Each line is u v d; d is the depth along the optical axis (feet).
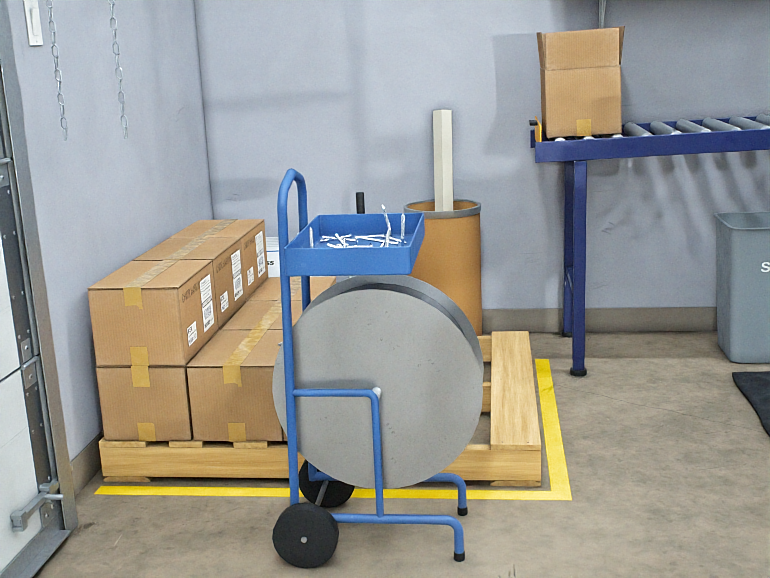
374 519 7.199
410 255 6.401
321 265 6.463
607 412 9.936
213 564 7.312
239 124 12.448
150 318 8.377
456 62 11.957
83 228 8.793
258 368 8.393
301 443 7.247
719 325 11.746
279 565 7.259
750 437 9.186
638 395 10.367
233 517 8.033
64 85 8.441
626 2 11.566
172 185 11.217
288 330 6.887
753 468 8.537
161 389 8.534
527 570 7.052
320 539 7.125
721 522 7.625
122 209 9.713
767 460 8.684
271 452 8.551
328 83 12.191
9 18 6.980
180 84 11.544
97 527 7.959
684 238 12.213
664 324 12.509
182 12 11.649
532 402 9.221
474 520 7.818
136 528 7.915
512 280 12.591
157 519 8.053
